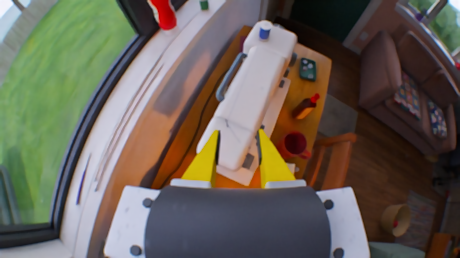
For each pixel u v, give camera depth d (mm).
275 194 62
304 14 1576
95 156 304
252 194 63
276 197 59
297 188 66
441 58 697
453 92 603
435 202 936
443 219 763
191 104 697
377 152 1254
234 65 338
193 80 615
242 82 328
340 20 1381
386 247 679
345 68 1536
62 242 229
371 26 1176
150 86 348
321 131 1335
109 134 319
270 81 328
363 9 1075
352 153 1270
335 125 1346
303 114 553
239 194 63
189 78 578
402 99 941
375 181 1173
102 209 283
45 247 162
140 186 531
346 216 63
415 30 787
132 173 456
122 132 319
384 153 1244
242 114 309
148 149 505
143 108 334
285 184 98
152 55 376
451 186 884
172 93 514
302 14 1590
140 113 331
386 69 918
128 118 324
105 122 327
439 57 716
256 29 374
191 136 603
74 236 241
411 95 952
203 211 54
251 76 332
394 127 1171
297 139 548
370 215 1078
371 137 1302
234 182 552
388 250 601
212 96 646
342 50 1615
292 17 1703
